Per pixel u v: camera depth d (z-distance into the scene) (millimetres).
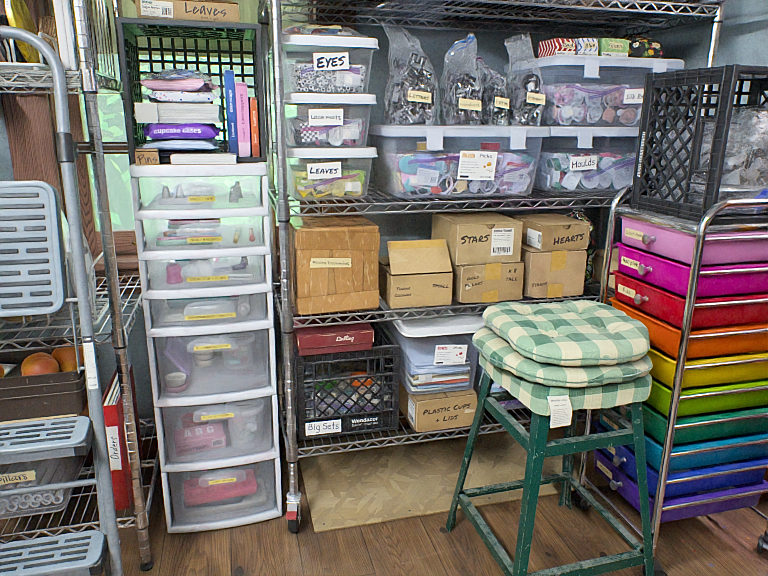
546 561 1583
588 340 1269
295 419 1623
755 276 1367
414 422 1730
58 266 1184
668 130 1392
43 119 1678
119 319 1354
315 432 1670
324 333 1587
